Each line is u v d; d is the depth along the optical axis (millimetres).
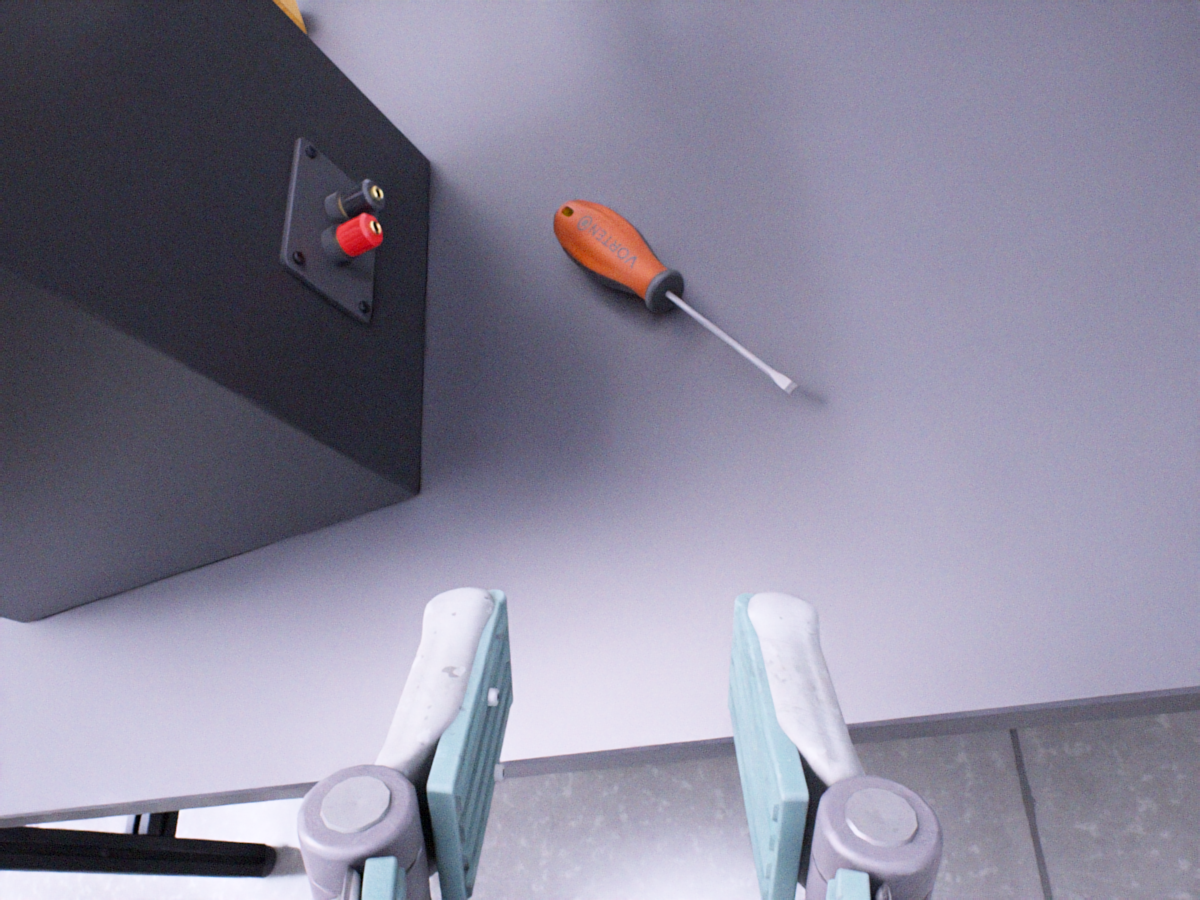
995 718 262
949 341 304
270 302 347
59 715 467
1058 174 307
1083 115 311
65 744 455
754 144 380
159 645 448
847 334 324
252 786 382
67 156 283
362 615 388
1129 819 857
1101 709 252
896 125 348
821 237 345
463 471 391
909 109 348
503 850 1165
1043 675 252
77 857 1094
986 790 924
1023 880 880
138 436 341
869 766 987
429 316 442
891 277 324
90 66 301
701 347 354
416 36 546
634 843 1084
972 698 259
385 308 414
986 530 275
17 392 311
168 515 401
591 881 1092
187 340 306
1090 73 316
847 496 301
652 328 369
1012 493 275
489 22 513
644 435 351
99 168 293
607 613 329
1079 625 253
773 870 122
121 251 292
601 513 347
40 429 333
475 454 391
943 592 274
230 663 418
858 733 280
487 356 411
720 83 403
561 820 1142
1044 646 255
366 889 105
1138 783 864
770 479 317
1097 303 284
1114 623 249
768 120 381
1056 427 276
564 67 463
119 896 1473
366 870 107
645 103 423
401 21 562
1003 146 321
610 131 428
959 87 340
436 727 126
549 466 369
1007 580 266
